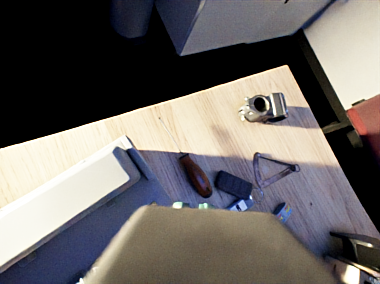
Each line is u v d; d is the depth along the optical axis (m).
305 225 0.416
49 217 0.210
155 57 1.479
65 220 0.212
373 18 1.592
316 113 1.898
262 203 0.395
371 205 1.847
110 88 1.318
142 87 1.392
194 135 0.381
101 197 0.222
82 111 1.230
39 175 0.288
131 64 1.405
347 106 1.887
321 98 1.968
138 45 1.456
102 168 0.226
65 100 1.214
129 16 1.253
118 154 0.233
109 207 0.244
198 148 0.377
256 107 0.432
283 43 1.971
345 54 1.770
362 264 0.368
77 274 0.241
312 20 1.886
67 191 0.216
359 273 0.345
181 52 1.387
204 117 0.397
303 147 0.463
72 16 1.347
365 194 1.858
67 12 1.342
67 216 0.212
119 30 1.367
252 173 0.403
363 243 0.365
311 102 1.910
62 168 0.299
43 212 0.210
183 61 1.550
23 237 0.207
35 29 1.255
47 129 1.148
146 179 0.263
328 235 0.429
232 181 0.369
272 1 1.301
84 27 1.356
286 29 1.813
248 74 1.736
